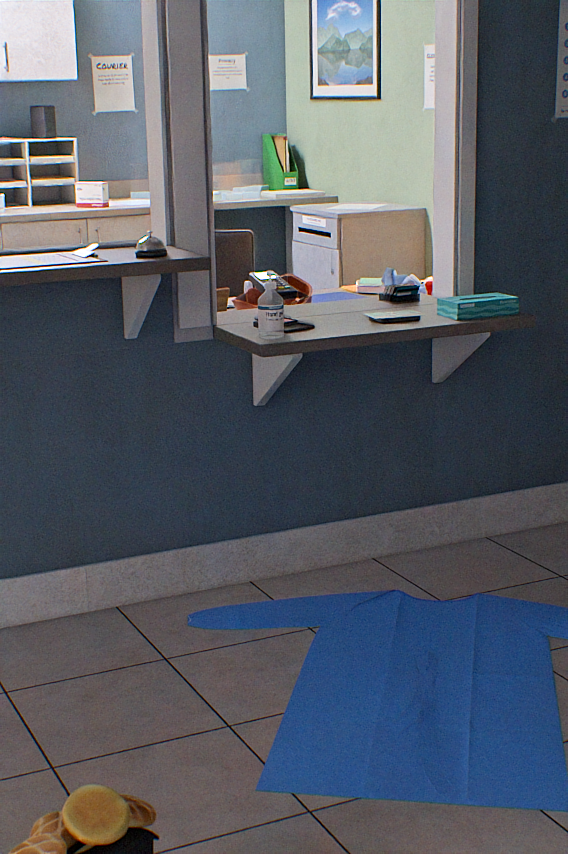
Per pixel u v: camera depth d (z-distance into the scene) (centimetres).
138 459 380.4
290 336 362.4
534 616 371.7
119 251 358.3
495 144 409.2
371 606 381.3
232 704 323.2
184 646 357.4
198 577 395.7
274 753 298.4
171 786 285.7
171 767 293.7
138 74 693.6
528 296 427.1
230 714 318.1
